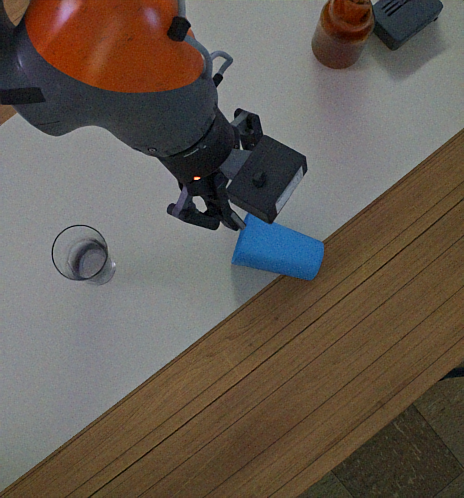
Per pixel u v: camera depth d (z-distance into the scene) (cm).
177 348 98.3
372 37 104.1
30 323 98.2
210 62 64.3
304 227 100.6
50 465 96.2
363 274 100.2
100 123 64.3
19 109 61.8
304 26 104.0
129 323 98.5
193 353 98.5
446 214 101.5
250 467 96.9
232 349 98.7
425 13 100.7
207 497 96.3
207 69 65.5
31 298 98.6
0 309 98.3
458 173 102.2
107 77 59.0
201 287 99.3
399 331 99.5
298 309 99.5
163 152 70.3
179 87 64.1
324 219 100.8
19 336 97.9
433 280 100.4
